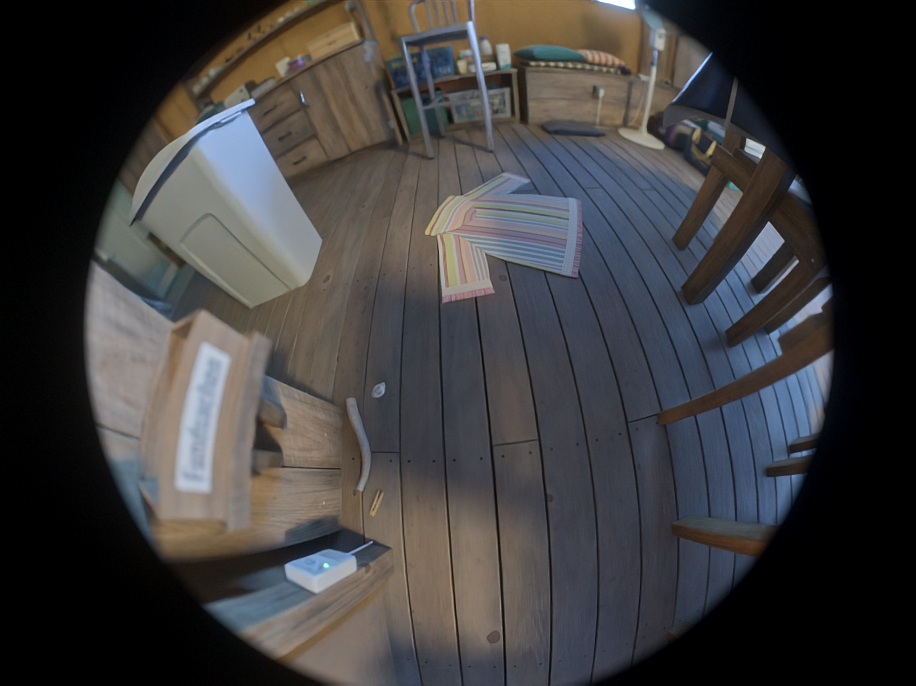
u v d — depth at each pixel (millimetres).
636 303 602
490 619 303
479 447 516
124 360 109
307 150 1370
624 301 616
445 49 927
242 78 840
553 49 842
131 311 123
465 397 578
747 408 369
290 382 692
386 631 288
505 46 887
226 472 154
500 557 399
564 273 685
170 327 178
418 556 409
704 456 368
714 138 695
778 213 201
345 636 188
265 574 215
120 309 106
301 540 321
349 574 264
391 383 629
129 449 90
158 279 1891
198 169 346
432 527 442
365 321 744
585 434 489
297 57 716
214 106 782
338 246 983
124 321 112
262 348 240
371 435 570
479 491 469
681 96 206
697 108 194
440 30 572
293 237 805
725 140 277
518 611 306
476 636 280
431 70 1121
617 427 470
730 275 563
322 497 433
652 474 395
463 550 406
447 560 398
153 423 129
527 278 708
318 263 957
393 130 1383
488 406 578
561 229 778
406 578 385
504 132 1344
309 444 449
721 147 295
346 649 165
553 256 725
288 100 968
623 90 997
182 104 677
